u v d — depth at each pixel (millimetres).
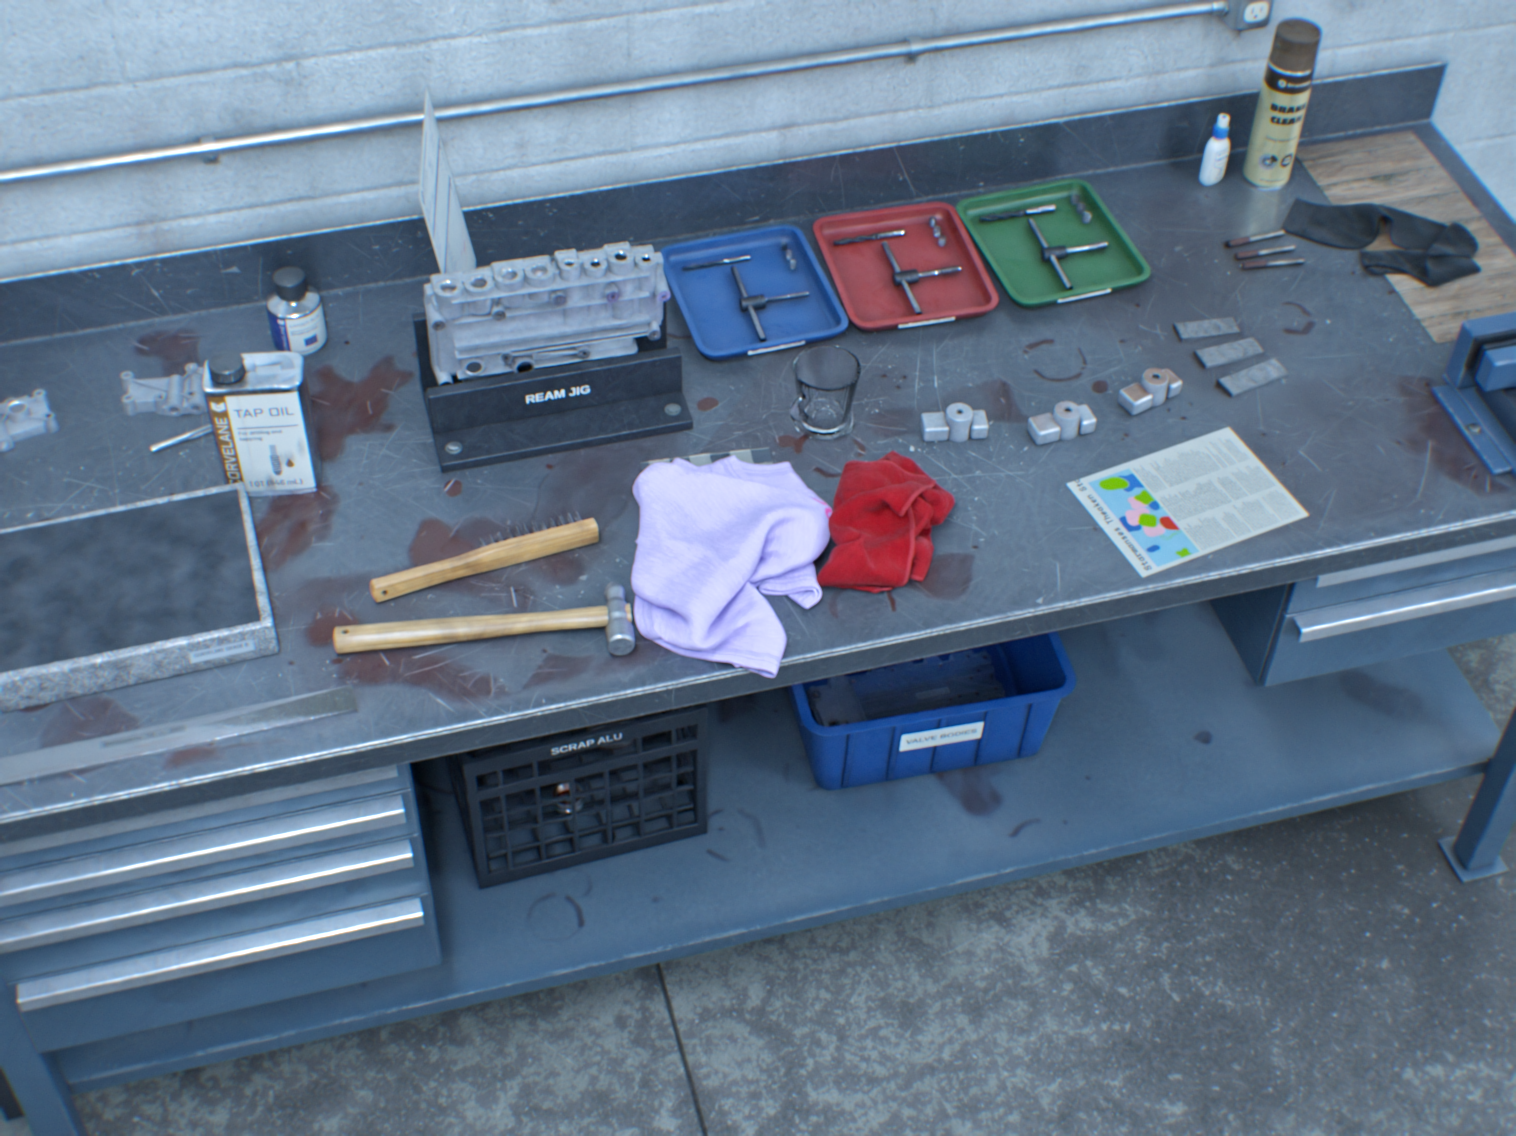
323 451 2519
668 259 2770
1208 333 2698
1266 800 3018
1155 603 2425
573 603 2361
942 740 2953
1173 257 2813
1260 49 2885
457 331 2467
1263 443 2568
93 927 2325
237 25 2432
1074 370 2652
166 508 2377
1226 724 3113
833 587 2387
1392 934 3126
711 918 2859
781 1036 2985
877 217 2831
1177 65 2864
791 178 2798
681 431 2558
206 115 2505
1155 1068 2963
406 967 2591
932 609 2367
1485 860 3190
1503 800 3070
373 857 2389
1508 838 3252
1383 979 3072
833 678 3129
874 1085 2935
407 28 2497
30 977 2401
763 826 2966
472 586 2375
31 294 2596
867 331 2687
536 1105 2902
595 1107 2902
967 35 2713
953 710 2900
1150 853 3218
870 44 2699
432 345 2491
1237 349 2678
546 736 3062
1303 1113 2919
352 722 2237
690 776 2987
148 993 2482
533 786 2753
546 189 2722
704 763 2834
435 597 2362
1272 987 3059
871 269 2774
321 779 2237
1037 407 2603
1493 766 3067
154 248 2619
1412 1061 2979
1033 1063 2965
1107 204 2890
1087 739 3087
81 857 2272
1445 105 3057
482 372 2511
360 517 2446
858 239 2809
